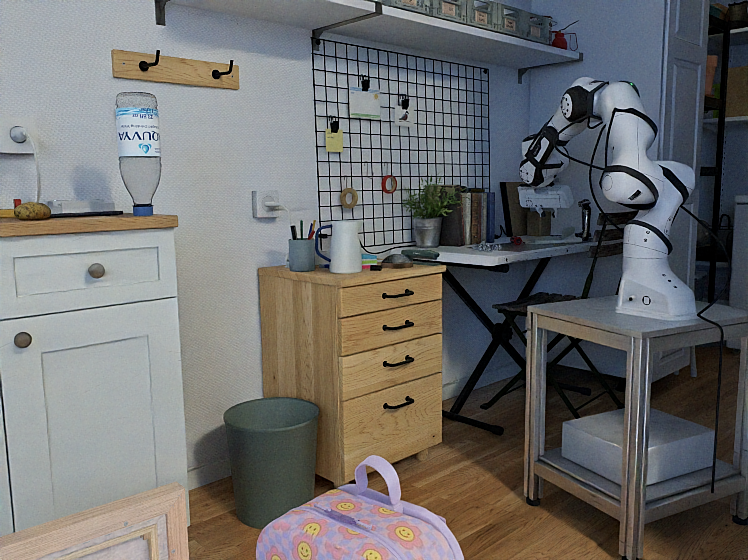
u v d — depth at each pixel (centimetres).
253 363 214.9
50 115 165.9
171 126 188.1
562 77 291.7
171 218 145.8
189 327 197.9
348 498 107.2
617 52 272.8
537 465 185.3
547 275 307.8
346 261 193.4
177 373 152.5
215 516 185.7
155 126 143.1
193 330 198.9
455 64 269.1
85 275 136.9
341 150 228.8
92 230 134.3
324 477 197.6
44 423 133.3
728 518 180.9
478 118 282.5
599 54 278.4
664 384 300.7
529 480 189.7
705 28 281.3
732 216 410.3
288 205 218.6
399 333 201.1
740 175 404.6
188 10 188.4
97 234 137.0
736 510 178.1
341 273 194.2
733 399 278.9
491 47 250.7
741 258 341.5
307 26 213.8
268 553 103.2
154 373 148.6
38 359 131.4
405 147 253.7
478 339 297.1
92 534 97.0
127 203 181.5
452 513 185.6
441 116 266.2
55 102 166.4
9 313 127.0
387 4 202.5
